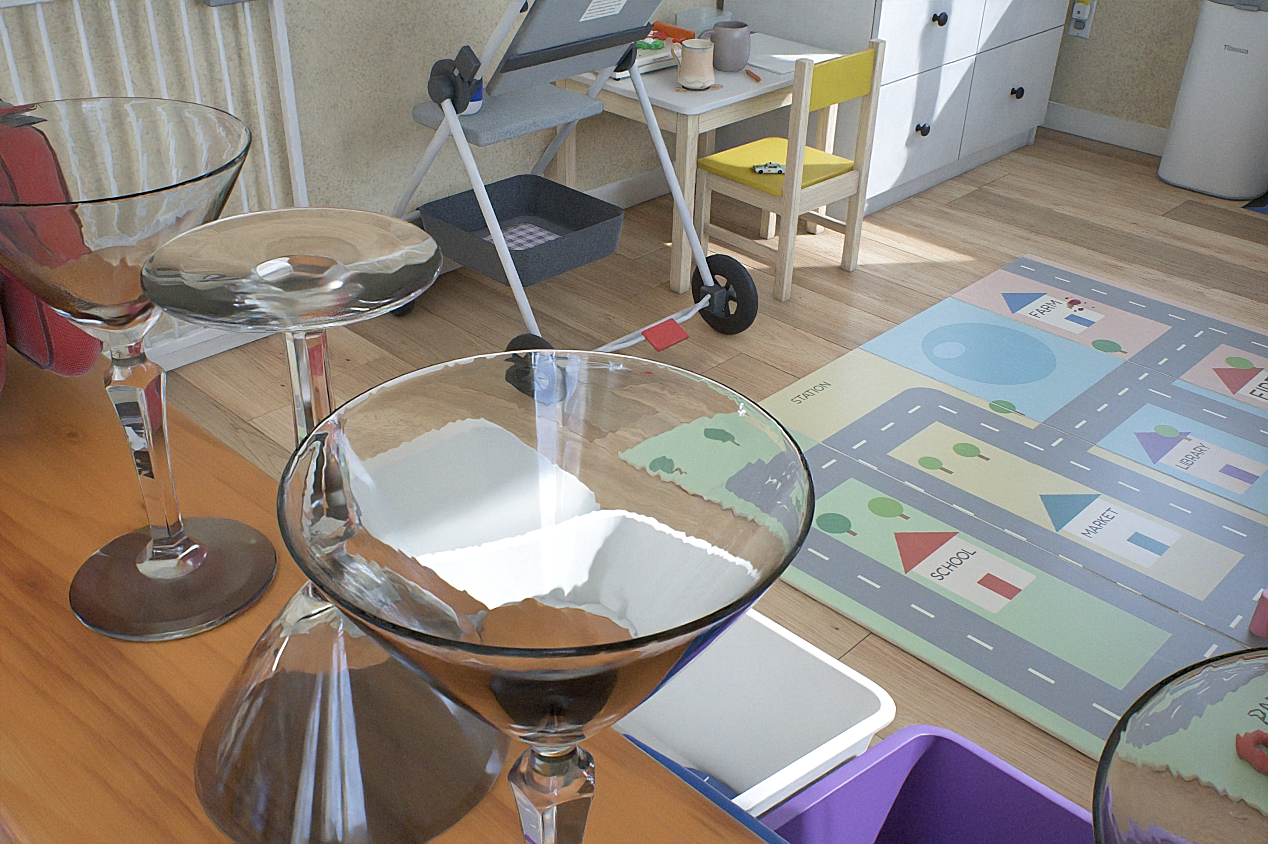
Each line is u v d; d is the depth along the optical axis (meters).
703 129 2.686
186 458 0.554
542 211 2.789
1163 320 2.780
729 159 2.888
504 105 2.488
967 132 3.470
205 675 0.436
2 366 0.543
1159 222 3.317
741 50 2.794
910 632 1.843
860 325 2.742
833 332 2.709
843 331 2.715
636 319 2.738
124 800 0.388
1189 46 3.620
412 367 2.521
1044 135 3.934
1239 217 3.361
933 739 0.751
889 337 2.673
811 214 3.019
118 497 0.527
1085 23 3.800
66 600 0.468
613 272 2.950
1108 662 1.800
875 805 0.729
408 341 2.618
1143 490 2.188
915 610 1.887
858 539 2.039
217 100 2.348
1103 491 2.182
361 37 2.524
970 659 1.796
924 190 3.483
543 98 2.536
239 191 2.454
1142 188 3.538
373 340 2.618
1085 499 2.159
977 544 2.037
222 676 0.435
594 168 3.174
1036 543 2.044
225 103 2.362
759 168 2.802
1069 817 0.705
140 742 0.408
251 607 0.467
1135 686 1.758
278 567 0.489
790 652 0.822
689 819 0.386
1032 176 3.603
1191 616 1.895
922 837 0.766
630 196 3.300
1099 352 2.638
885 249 3.114
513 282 2.292
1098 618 1.884
